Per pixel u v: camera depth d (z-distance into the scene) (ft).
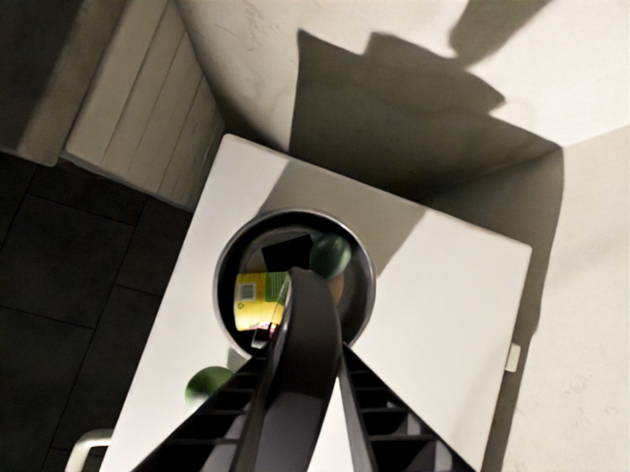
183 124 2.453
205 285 1.350
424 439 0.284
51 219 3.725
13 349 3.577
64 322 3.703
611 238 1.527
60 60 1.193
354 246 1.319
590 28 1.210
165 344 1.306
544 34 1.293
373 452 0.282
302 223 1.399
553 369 1.597
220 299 1.165
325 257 1.214
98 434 1.295
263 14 1.679
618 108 1.554
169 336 1.311
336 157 3.485
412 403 1.499
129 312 3.830
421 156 2.786
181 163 2.628
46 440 3.589
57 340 3.666
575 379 1.478
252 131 3.505
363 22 1.523
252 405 0.331
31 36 1.173
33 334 3.623
